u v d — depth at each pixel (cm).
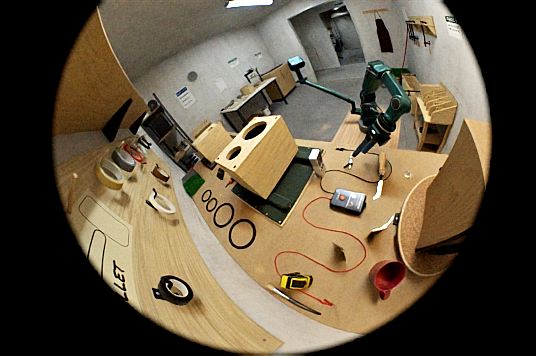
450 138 45.6
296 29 375.8
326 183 48.4
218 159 50.2
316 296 17.6
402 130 120.3
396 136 50.1
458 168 6.6
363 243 25.0
